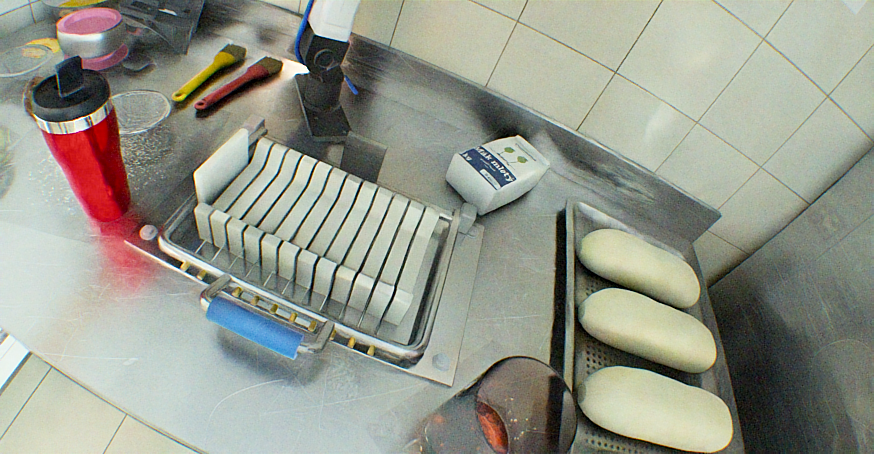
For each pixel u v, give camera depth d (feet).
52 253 1.071
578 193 2.527
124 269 1.168
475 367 1.449
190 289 1.233
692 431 1.314
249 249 1.319
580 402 1.433
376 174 1.843
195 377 1.056
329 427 1.122
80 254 1.121
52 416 2.475
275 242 1.282
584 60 2.120
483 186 1.912
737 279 2.623
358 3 1.707
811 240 2.058
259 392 1.111
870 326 1.470
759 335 2.221
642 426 1.299
